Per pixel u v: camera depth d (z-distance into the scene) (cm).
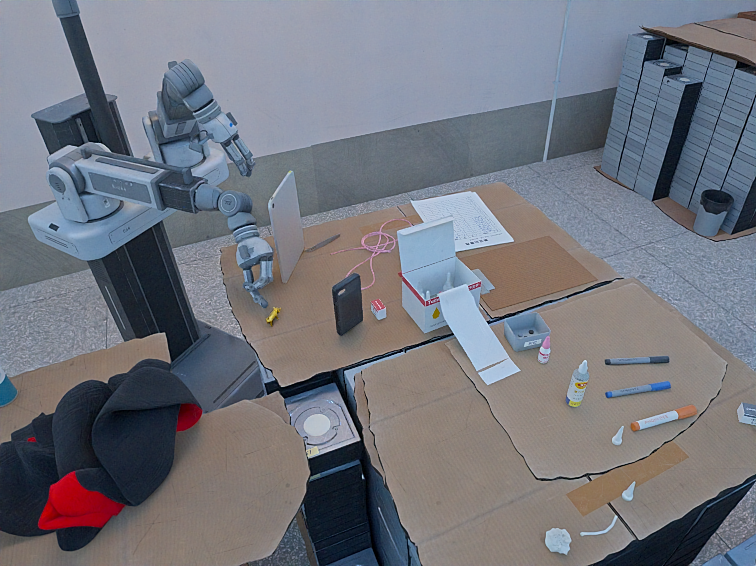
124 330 201.5
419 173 368.3
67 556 84.3
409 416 104.9
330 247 152.6
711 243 313.6
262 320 129.2
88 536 84.4
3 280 298.6
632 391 105.5
